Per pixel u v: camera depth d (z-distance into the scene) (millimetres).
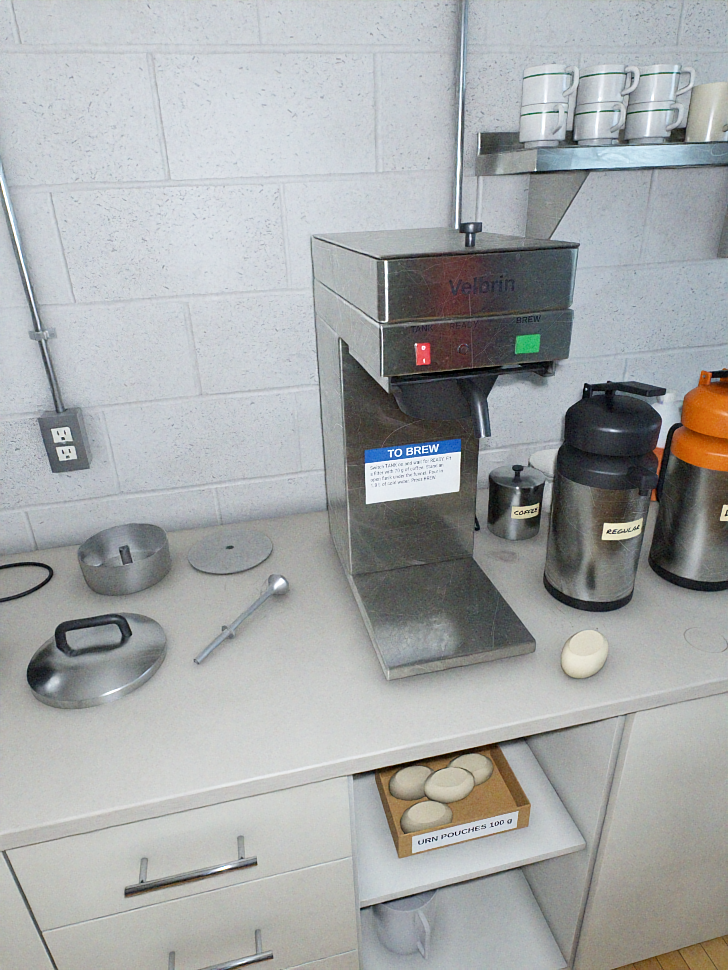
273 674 949
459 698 889
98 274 1143
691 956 1374
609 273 1366
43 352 1159
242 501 1401
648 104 1079
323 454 1397
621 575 1026
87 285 1146
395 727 846
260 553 1259
